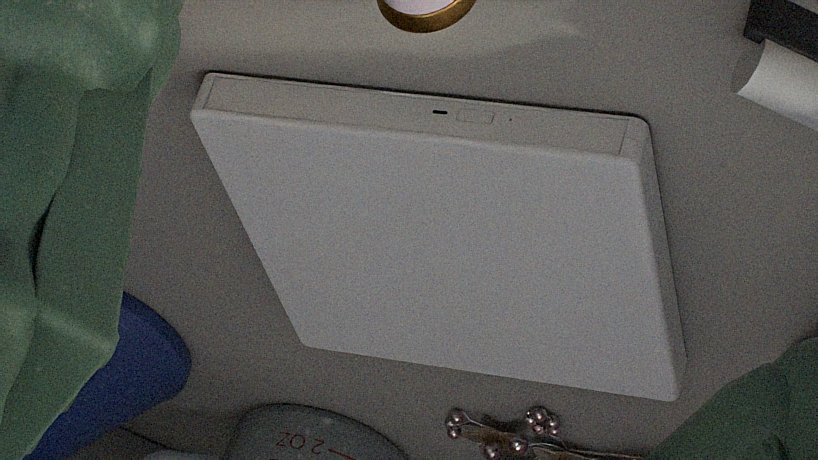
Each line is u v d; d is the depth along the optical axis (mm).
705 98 531
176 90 605
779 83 478
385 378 744
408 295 642
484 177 565
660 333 616
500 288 620
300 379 767
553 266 598
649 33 513
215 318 741
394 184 582
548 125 550
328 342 690
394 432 786
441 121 559
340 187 593
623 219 563
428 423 769
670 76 527
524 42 532
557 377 663
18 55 122
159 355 757
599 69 534
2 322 103
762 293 612
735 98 528
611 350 635
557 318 627
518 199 570
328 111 570
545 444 746
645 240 570
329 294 657
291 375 766
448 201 582
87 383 745
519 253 597
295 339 737
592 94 545
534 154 547
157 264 714
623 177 544
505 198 572
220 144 591
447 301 638
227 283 712
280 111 573
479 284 621
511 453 772
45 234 110
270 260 648
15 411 109
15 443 111
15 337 104
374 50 556
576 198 561
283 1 548
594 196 557
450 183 573
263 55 574
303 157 584
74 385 108
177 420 841
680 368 649
